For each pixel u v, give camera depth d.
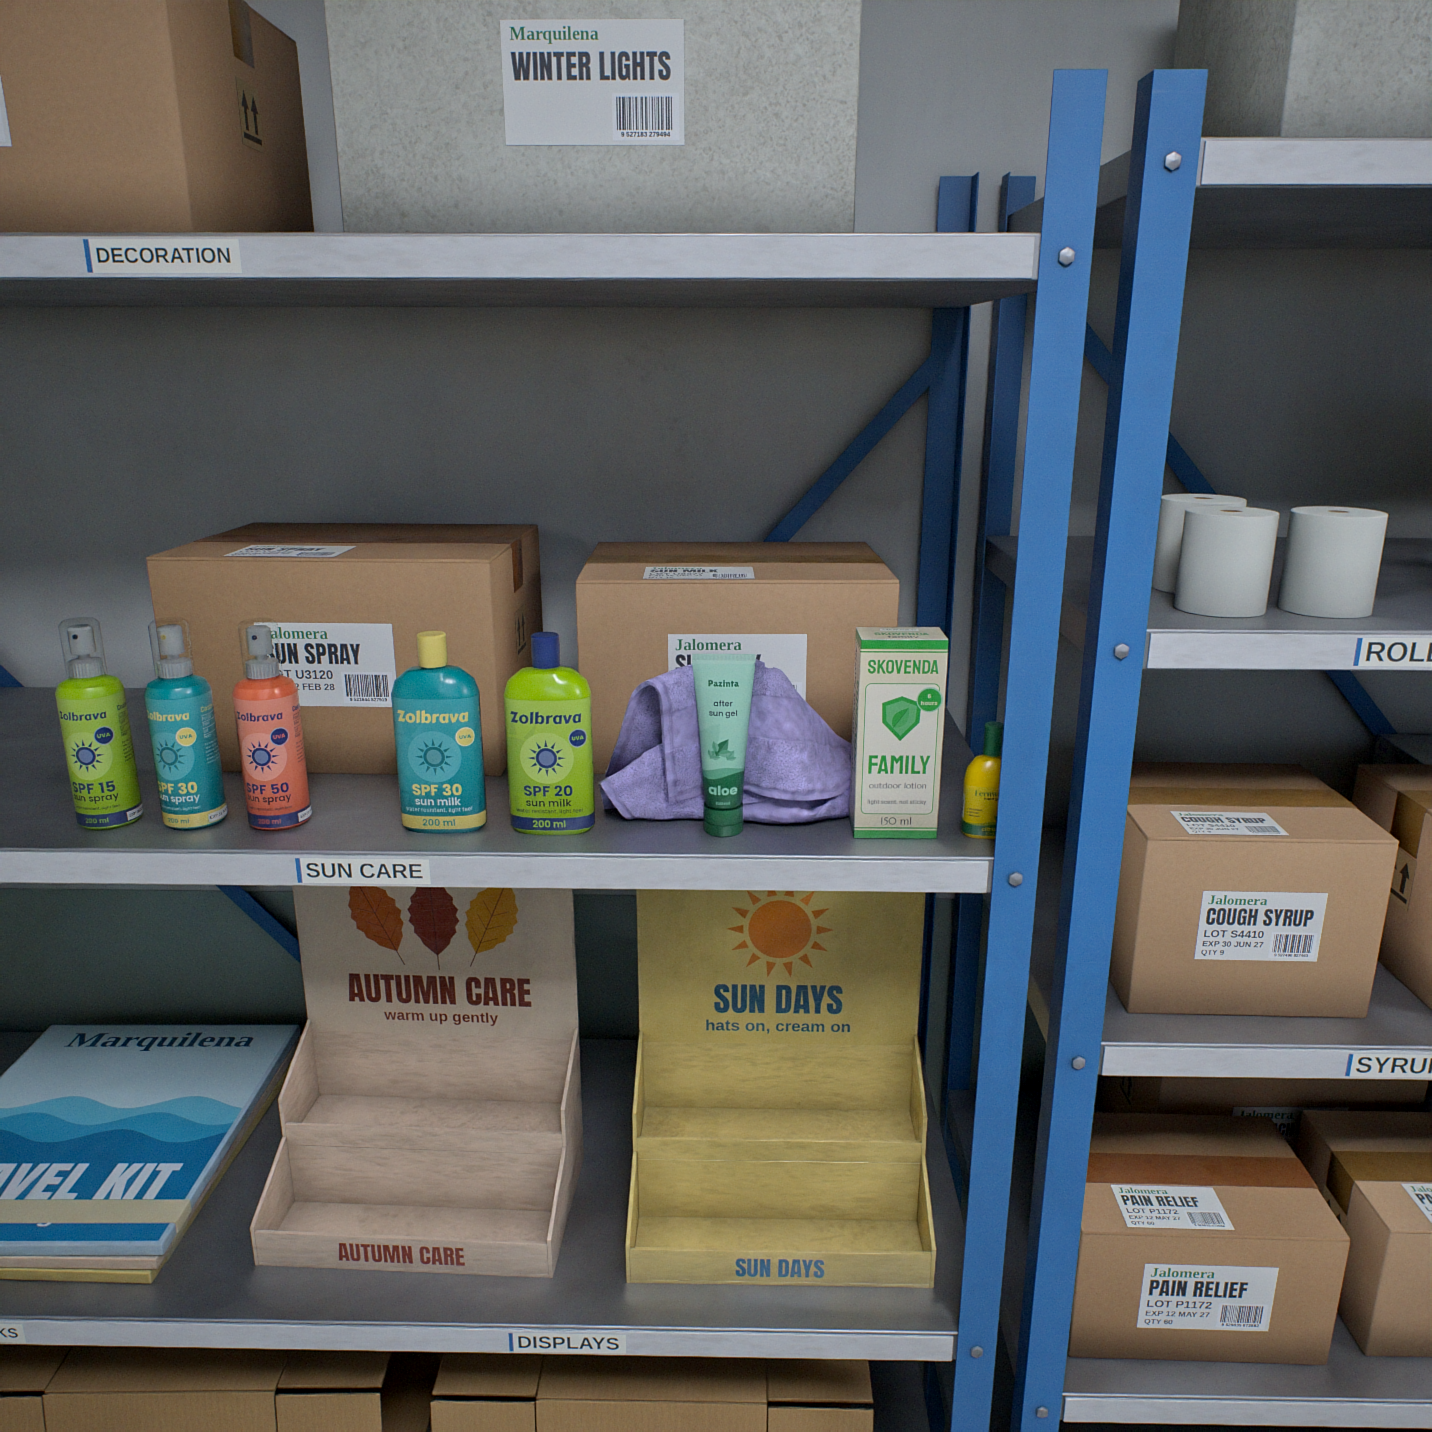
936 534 1.380
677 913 1.246
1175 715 1.458
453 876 0.978
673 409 1.362
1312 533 0.938
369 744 1.144
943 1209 1.270
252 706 0.981
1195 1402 1.125
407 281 0.851
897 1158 1.225
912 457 1.372
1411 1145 1.249
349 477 1.392
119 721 1.005
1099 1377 1.147
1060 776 1.484
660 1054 1.298
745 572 1.139
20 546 1.424
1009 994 0.998
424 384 1.359
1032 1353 1.109
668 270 0.836
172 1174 1.257
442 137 0.866
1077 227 0.820
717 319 1.332
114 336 1.350
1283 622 0.930
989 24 1.239
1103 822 0.951
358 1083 1.332
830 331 1.333
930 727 0.974
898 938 1.250
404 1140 1.244
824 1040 1.288
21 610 1.448
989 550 1.339
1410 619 0.942
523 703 0.974
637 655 1.120
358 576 1.096
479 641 1.110
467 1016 1.298
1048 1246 1.073
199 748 1.002
